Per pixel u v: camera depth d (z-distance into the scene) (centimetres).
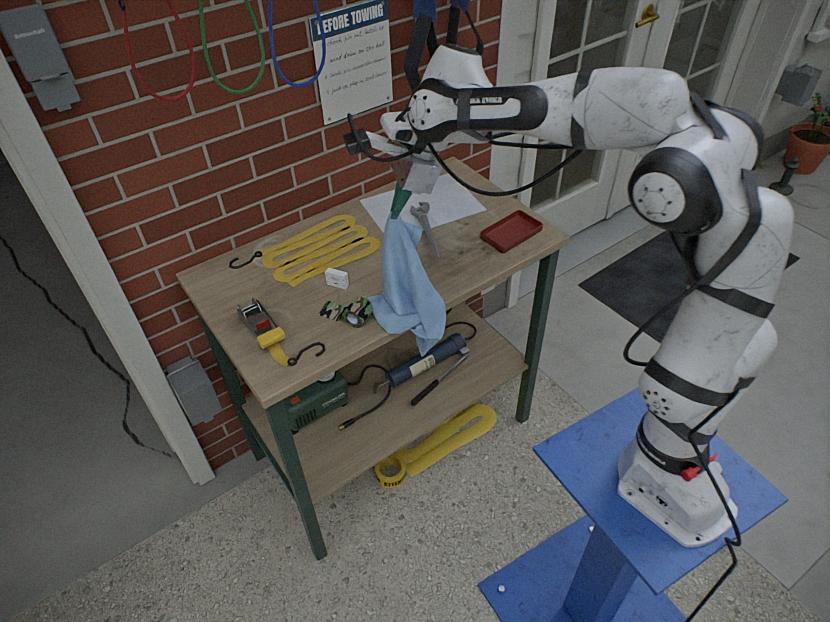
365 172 176.4
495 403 230.3
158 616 181.6
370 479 210.1
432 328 143.0
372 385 197.9
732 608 178.2
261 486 209.6
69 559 194.4
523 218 168.7
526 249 160.2
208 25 128.7
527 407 217.9
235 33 132.8
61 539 199.0
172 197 146.1
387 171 181.1
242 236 164.3
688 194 75.2
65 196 128.6
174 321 167.4
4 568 193.1
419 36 151.8
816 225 296.5
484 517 199.3
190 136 140.1
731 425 220.6
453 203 175.1
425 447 217.8
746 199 78.7
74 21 114.7
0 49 108.3
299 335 141.6
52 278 287.4
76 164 129.3
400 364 196.4
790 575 184.1
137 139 133.6
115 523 202.1
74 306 273.9
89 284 145.3
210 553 194.1
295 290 152.2
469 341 209.7
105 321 153.6
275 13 135.4
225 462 215.4
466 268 155.8
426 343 146.4
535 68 189.8
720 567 186.3
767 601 179.3
